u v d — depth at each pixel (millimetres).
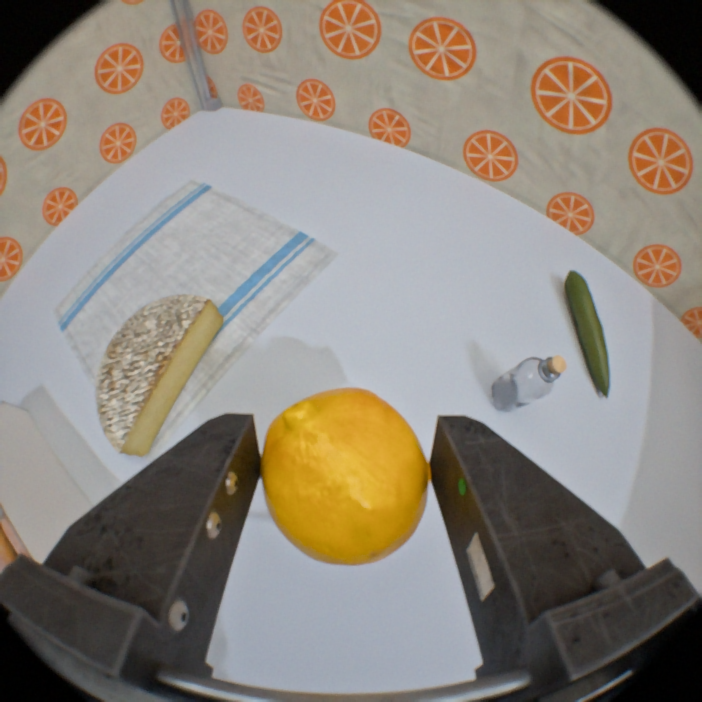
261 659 198
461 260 370
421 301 345
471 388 307
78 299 345
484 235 390
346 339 325
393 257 368
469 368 315
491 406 300
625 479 263
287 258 364
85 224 409
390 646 208
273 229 383
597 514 52
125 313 335
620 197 301
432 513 260
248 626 213
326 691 185
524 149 348
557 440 285
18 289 359
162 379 260
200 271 357
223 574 61
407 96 375
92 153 399
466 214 405
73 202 424
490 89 298
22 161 270
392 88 373
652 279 353
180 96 486
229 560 66
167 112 489
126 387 250
